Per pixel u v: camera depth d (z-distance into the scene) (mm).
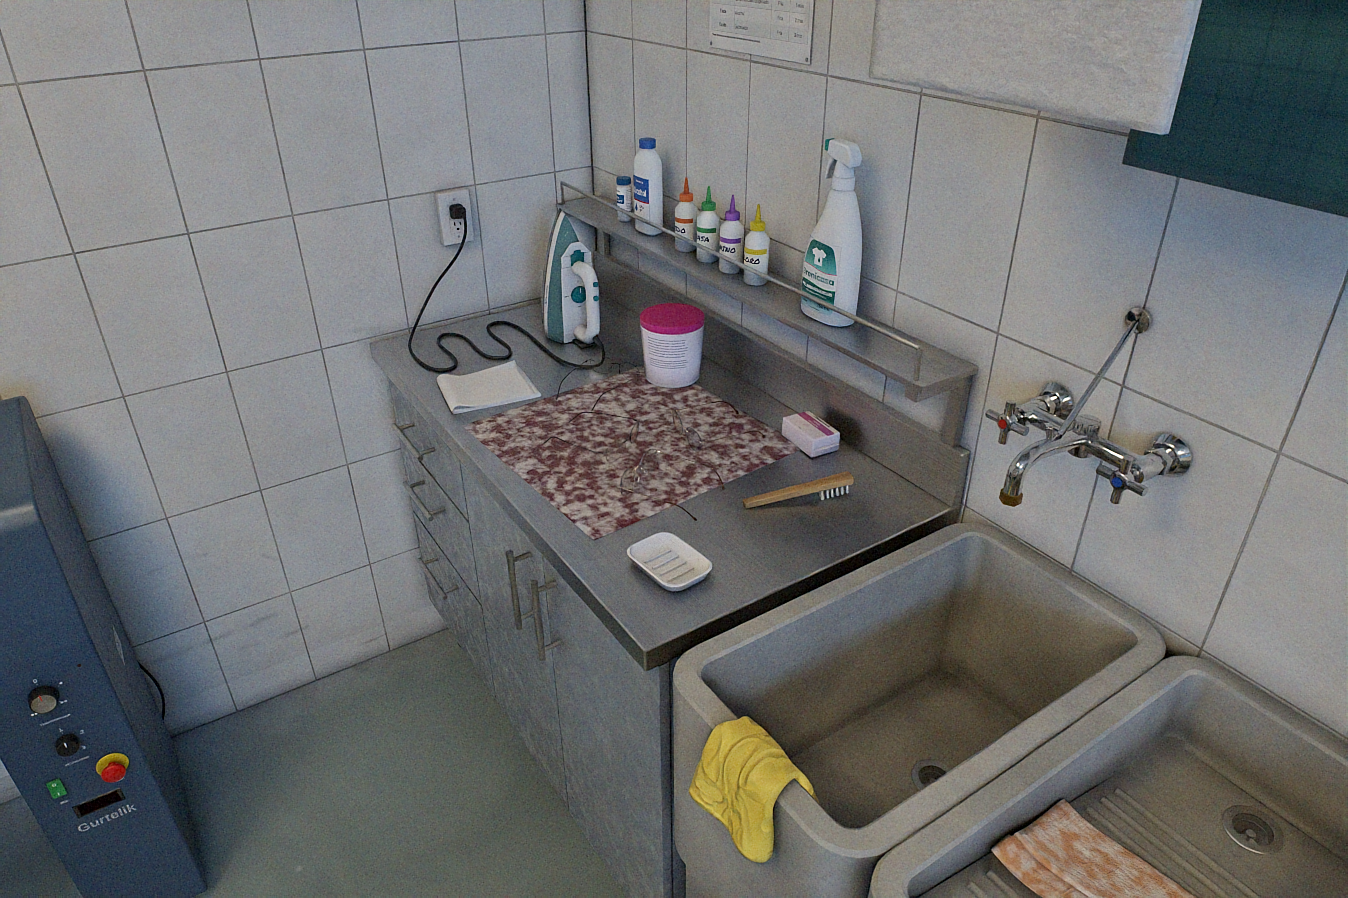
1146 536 1177
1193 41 783
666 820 1380
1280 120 743
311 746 2159
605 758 1515
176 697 2142
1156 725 1139
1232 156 784
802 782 990
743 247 1741
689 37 1690
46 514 1418
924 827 937
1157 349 1090
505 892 1833
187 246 1738
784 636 1221
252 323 1871
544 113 2028
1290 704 1073
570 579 1325
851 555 1335
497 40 1899
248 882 1849
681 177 1848
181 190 1691
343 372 2028
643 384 1817
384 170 1886
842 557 1330
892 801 1311
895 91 1315
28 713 1440
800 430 1578
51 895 1816
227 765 2109
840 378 1611
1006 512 1371
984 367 1327
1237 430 1034
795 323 1477
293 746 2159
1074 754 1014
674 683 1124
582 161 2131
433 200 1973
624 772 1453
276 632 2220
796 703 1313
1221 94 777
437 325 2107
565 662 1546
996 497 1380
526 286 2194
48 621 1405
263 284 1849
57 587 1399
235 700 2237
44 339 1669
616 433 1648
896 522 1404
